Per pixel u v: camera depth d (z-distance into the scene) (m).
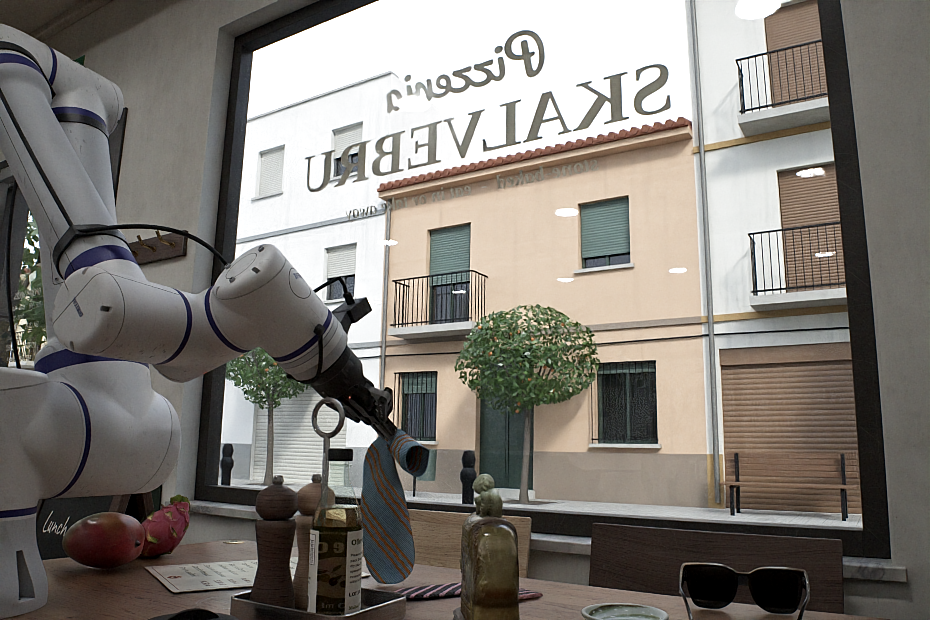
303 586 0.838
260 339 0.896
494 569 0.691
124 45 2.880
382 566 1.028
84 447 0.887
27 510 0.815
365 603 0.857
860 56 1.351
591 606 0.800
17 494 0.799
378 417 1.009
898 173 1.283
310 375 0.928
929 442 1.189
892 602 1.178
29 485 0.819
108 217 0.885
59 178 0.881
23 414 0.812
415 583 1.037
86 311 0.761
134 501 1.645
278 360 0.919
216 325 0.881
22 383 0.813
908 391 1.219
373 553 1.029
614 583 1.350
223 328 0.881
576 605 0.908
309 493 0.859
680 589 0.813
